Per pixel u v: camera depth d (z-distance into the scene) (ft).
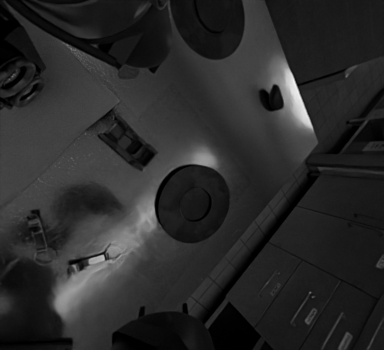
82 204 0.979
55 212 0.931
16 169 0.841
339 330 3.315
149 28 0.351
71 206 0.958
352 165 5.233
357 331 3.199
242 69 1.285
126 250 1.114
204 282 5.203
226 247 1.448
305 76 2.315
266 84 1.394
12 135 0.820
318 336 3.403
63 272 0.985
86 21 0.283
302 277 4.195
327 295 3.729
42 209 0.907
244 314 4.330
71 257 0.991
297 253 4.630
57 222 0.941
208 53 1.155
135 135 1.005
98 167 0.987
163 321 0.464
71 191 0.949
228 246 1.455
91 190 0.988
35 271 0.931
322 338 3.359
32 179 0.870
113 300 1.122
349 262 3.907
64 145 0.905
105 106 0.957
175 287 1.299
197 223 1.257
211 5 1.087
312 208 5.274
